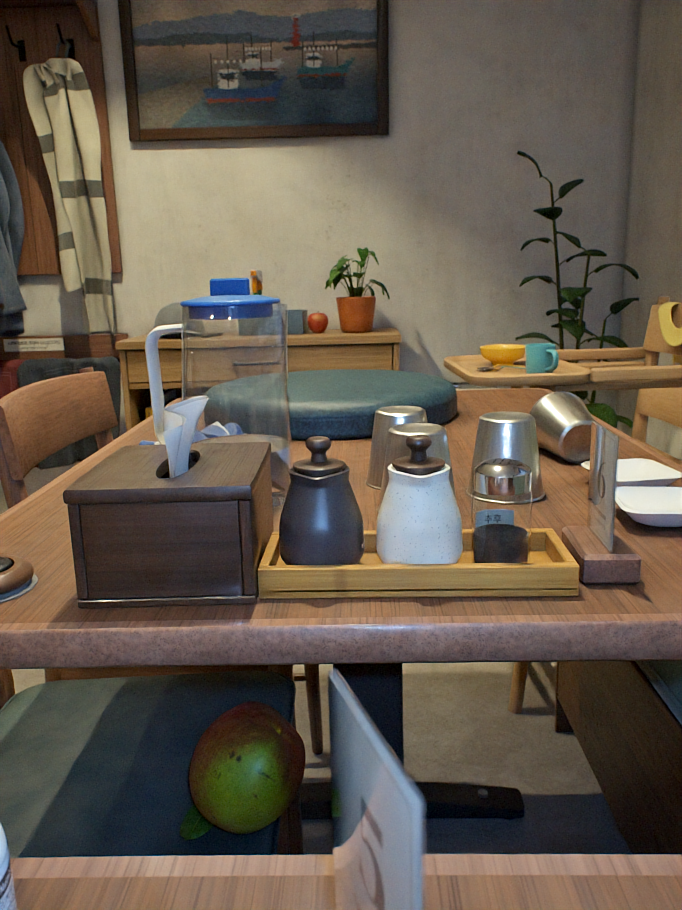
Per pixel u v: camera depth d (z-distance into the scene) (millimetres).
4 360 2473
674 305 1801
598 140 2362
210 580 506
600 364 1899
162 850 669
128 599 510
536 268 2452
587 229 2421
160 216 2446
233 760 628
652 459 868
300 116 2361
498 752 1536
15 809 727
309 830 1335
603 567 520
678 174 2018
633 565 518
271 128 2356
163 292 2500
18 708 910
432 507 513
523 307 2480
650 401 1883
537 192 2400
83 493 491
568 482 783
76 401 1313
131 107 2354
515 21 2294
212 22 2309
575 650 473
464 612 488
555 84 2330
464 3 2287
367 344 2225
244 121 2368
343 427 1014
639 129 2289
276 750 637
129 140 2398
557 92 2335
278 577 513
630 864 279
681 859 280
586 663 1363
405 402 1043
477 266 2455
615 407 2545
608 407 2210
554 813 1361
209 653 481
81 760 799
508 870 277
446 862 282
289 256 2463
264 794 624
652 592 511
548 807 1376
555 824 1334
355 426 1017
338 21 2299
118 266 2465
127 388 2270
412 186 2406
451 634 473
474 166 2388
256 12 2300
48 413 1214
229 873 279
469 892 268
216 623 483
